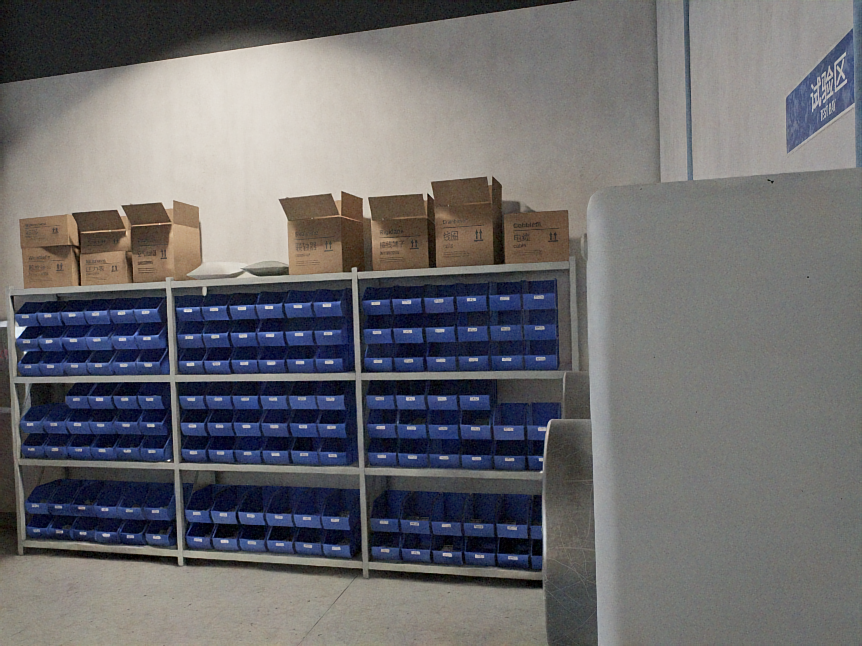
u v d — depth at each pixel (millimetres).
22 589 4445
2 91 5629
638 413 165
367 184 4866
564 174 4522
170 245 4810
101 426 4911
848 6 1256
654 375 164
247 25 5057
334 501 4722
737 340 159
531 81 4555
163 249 4823
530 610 3880
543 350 4454
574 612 251
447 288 4608
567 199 4522
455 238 4304
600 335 168
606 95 4438
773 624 159
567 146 4511
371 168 4855
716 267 160
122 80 5340
